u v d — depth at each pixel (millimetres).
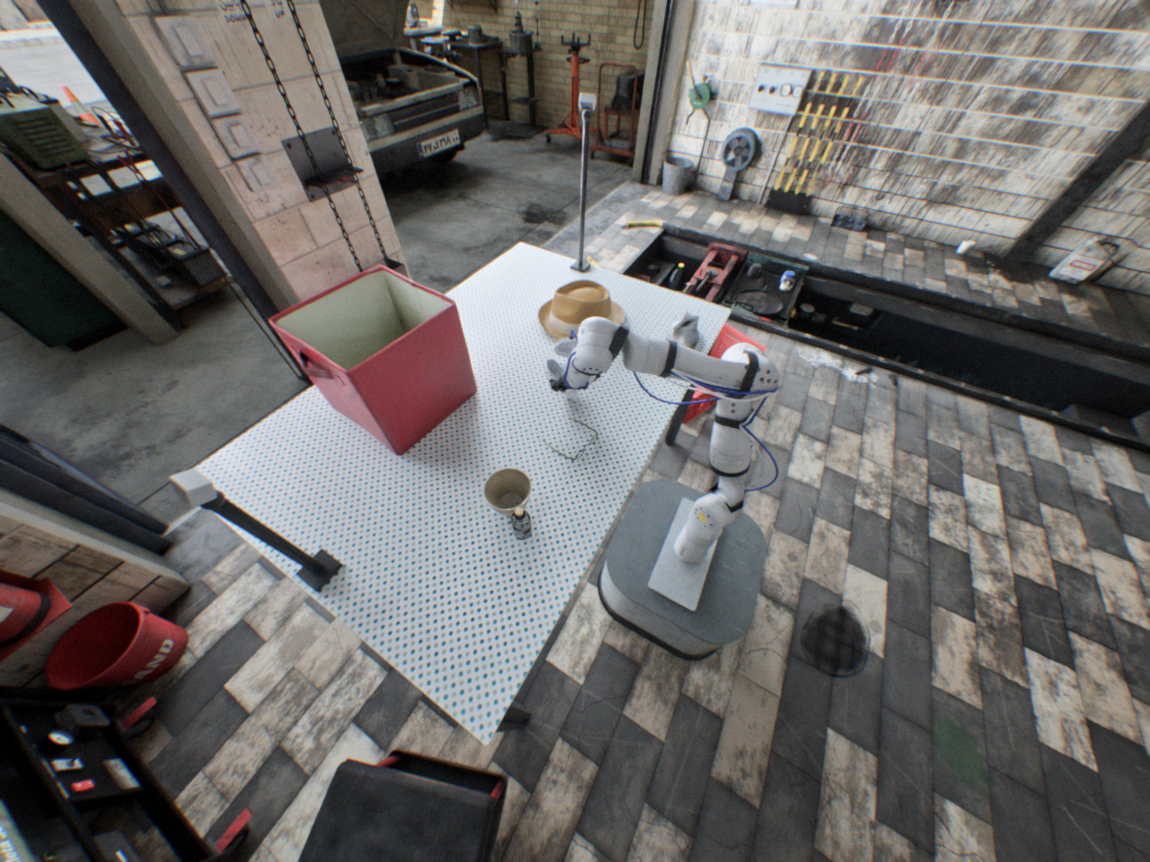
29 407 1965
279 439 934
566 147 4710
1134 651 1342
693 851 1027
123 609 1216
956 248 3207
